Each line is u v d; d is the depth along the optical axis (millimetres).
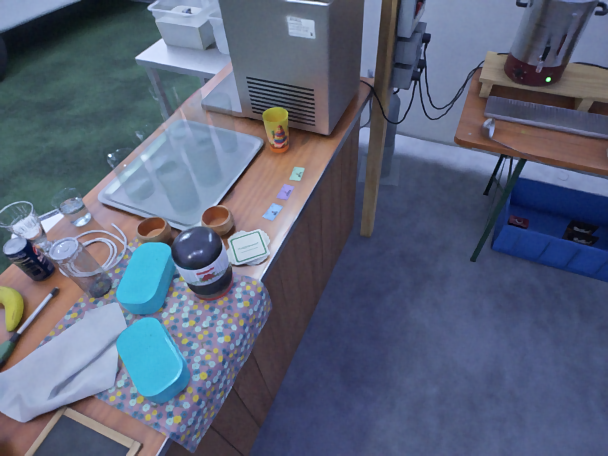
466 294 1952
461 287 1978
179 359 772
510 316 1865
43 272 968
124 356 780
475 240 2163
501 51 2001
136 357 778
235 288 941
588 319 1836
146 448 729
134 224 1094
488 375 1695
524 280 1986
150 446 731
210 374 821
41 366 839
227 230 1028
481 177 2478
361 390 1681
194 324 885
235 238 1031
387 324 1870
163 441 737
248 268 980
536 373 1690
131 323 893
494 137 1538
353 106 1412
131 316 905
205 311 906
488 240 2159
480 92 1700
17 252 898
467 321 1859
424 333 1832
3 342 882
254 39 1122
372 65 2344
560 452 1497
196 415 795
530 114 1589
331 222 1715
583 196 2076
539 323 1835
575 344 1763
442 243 2161
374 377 1713
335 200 1670
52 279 987
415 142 2733
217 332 868
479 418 1588
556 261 1991
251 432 1474
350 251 2157
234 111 1386
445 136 2500
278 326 1407
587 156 1442
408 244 2168
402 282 2014
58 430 751
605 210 2084
